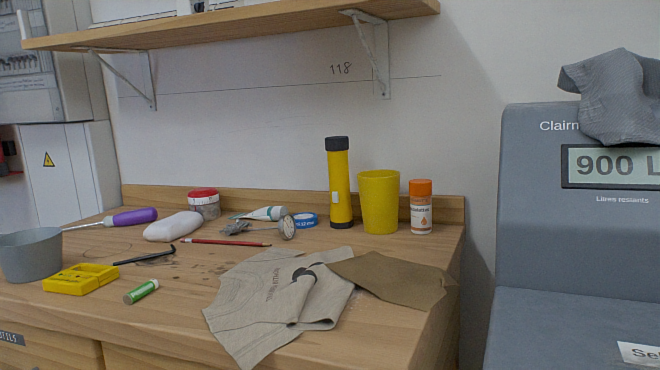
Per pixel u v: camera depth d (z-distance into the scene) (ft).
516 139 1.660
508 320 1.358
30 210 4.149
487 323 2.675
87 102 3.312
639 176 1.456
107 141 3.477
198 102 3.141
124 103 3.411
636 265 1.427
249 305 1.703
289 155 2.949
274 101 2.904
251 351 1.446
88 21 3.307
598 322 1.318
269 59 2.851
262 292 1.764
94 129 3.370
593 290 1.493
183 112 3.211
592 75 1.712
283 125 2.917
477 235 2.581
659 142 1.445
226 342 1.497
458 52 2.402
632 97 1.509
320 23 2.439
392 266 2.027
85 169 3.431
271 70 2.862
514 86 2.333
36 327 2.004
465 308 2.708
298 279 1.771
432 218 2.595
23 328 2.046
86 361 1.915
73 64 3.203
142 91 3.316
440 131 2.532
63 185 3.570
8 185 4.194
